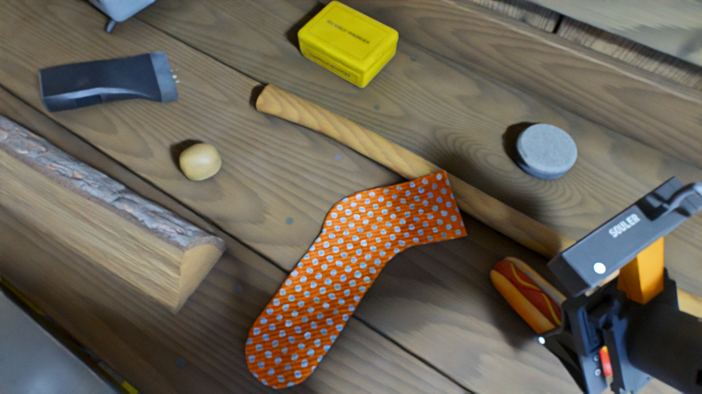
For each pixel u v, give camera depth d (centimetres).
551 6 52.1
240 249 51.3
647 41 49.1
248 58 65.8
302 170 56.4
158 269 45.5
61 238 50.9
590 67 53.9
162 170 56.5
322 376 44.7
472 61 63.2
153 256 45.0
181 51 66.5
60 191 46.7
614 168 56.3
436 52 65.7
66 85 58.7
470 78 63.7
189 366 45.2
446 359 45.4
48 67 65.1
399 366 45.1
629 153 57.3
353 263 49.9
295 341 45.9
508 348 45.9
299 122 58.1
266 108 58.7
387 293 48.7
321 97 62.1
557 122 59.8
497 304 48.1
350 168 56.5
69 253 51.1
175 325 47.2
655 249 31.5
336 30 62.6
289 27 68.9
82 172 48.4
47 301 48.5
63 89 58.3
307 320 46.9
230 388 44.2
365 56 60.2
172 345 46.2
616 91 54.4
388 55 63.8
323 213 53.4
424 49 66.5
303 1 71.8
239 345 46.2
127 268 47.9
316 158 57.2
